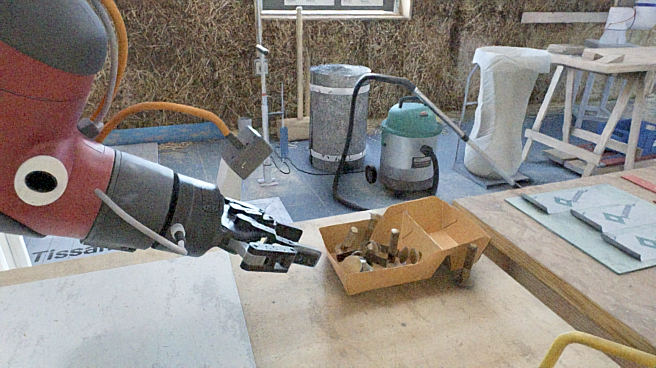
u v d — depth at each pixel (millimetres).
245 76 3398
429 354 431
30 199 310
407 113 2373
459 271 559
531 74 2465
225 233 405
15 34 248
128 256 575
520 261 616
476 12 3916
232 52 3337
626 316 488
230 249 408
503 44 4166
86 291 504
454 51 3998
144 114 3239
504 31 4079
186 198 386
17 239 992
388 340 447
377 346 439
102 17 304
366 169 2764
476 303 503
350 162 2873
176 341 436
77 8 272
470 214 710
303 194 2563
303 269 556
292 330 457
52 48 260
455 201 746
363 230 599
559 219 685
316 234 636
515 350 438
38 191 307
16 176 295
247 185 2662
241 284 526
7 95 264
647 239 633
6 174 296
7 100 266
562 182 828
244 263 393
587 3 4301
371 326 465
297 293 513
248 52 3418
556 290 562
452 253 518
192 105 3380
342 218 681
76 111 307
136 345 430
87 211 337
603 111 4004
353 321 472
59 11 261
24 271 541
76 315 467
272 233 437
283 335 451
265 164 2625
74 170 327
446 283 536
